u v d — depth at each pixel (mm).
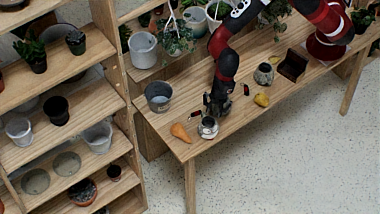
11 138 2384
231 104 2842
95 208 2948
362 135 3595
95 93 2512
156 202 3355
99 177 3053
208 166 3488
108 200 2973
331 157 3507
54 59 2176
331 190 3378
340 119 3668
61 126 2414
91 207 2952
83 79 2940
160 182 3431
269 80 2831
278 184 3408
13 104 2057
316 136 3597
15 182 2655
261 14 2768
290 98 3772
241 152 3541
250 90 2890
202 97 2871
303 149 3544
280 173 3450
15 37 3119
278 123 3660
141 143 3406
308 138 3590
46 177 2667
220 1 2623
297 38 3087
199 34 2987
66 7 4304
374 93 3782
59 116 2331
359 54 3227
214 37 2511
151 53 2829
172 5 3671
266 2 2465
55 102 2401
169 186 3414
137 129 3320
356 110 3706
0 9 1849
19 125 2358
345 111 3640
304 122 3660
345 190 3376
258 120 3676
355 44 3054
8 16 1830
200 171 3469
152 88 2823
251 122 3668
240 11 2472
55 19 3063
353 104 3734
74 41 2148
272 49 3045
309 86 3827
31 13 1836
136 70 2903
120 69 2300
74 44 2139
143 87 2933
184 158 2668
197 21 3073
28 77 2128
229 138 3602
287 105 3740
